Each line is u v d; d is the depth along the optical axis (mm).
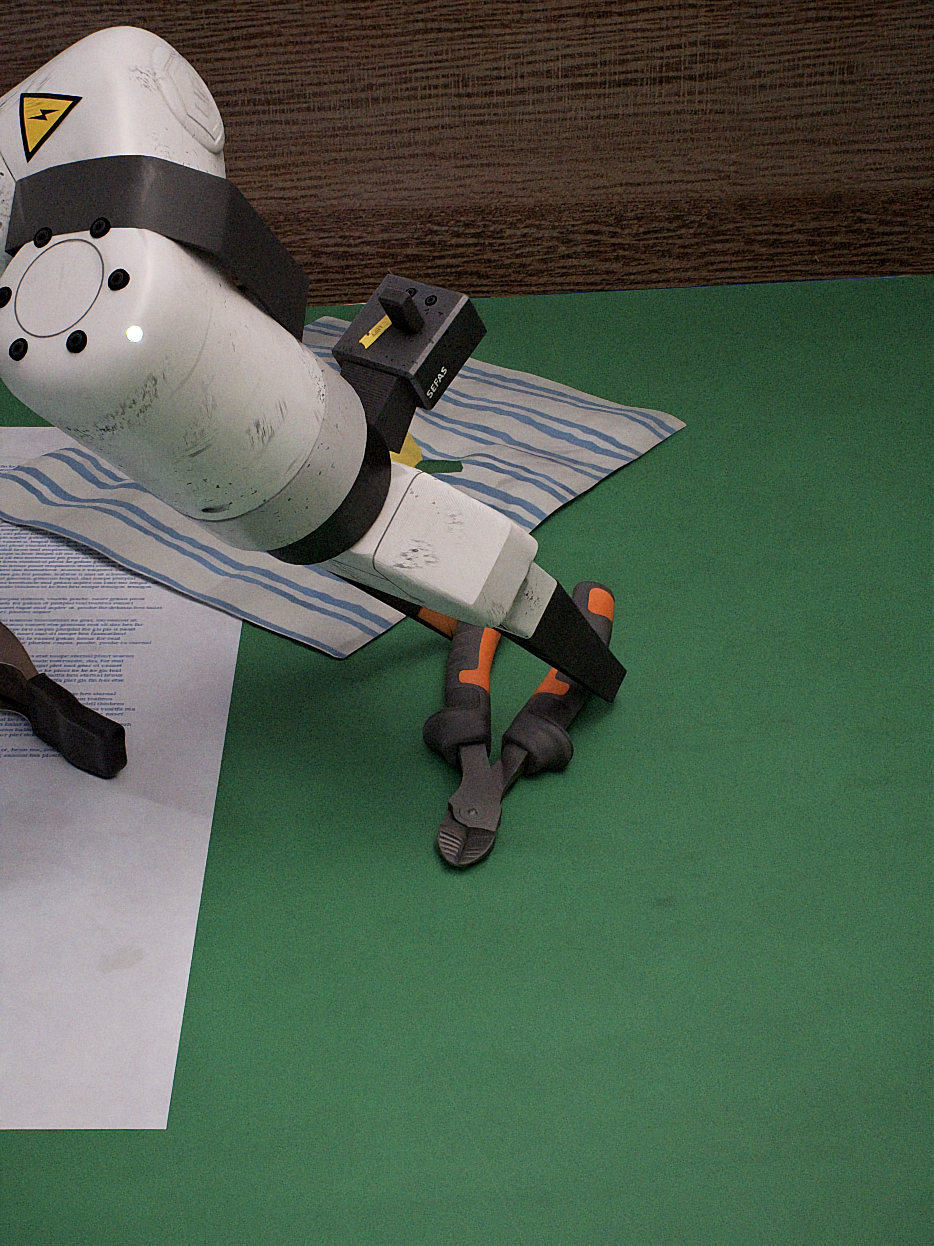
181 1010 825
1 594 1080
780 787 947
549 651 910
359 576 883
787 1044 811
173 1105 783
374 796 940
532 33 1309
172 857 904
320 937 862
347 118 1320
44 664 1026
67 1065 800
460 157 1341
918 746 973
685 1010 827
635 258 1389
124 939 860
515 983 839
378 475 843
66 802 935
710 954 854
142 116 761
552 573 1099
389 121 1324
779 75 1342
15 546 1120
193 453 765
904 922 871
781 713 995
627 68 1327
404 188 1346
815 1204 745
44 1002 829
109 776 945
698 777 953
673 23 1317
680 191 1371
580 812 931
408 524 845
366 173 1338
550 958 852
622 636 1049
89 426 743
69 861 901
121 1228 735
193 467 771
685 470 1192
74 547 1119
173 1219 738
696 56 1329
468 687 971
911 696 1007
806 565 1107
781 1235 733
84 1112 780
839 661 1032
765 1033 816
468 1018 822
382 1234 733
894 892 887
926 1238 732
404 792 943
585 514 1151
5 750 968
